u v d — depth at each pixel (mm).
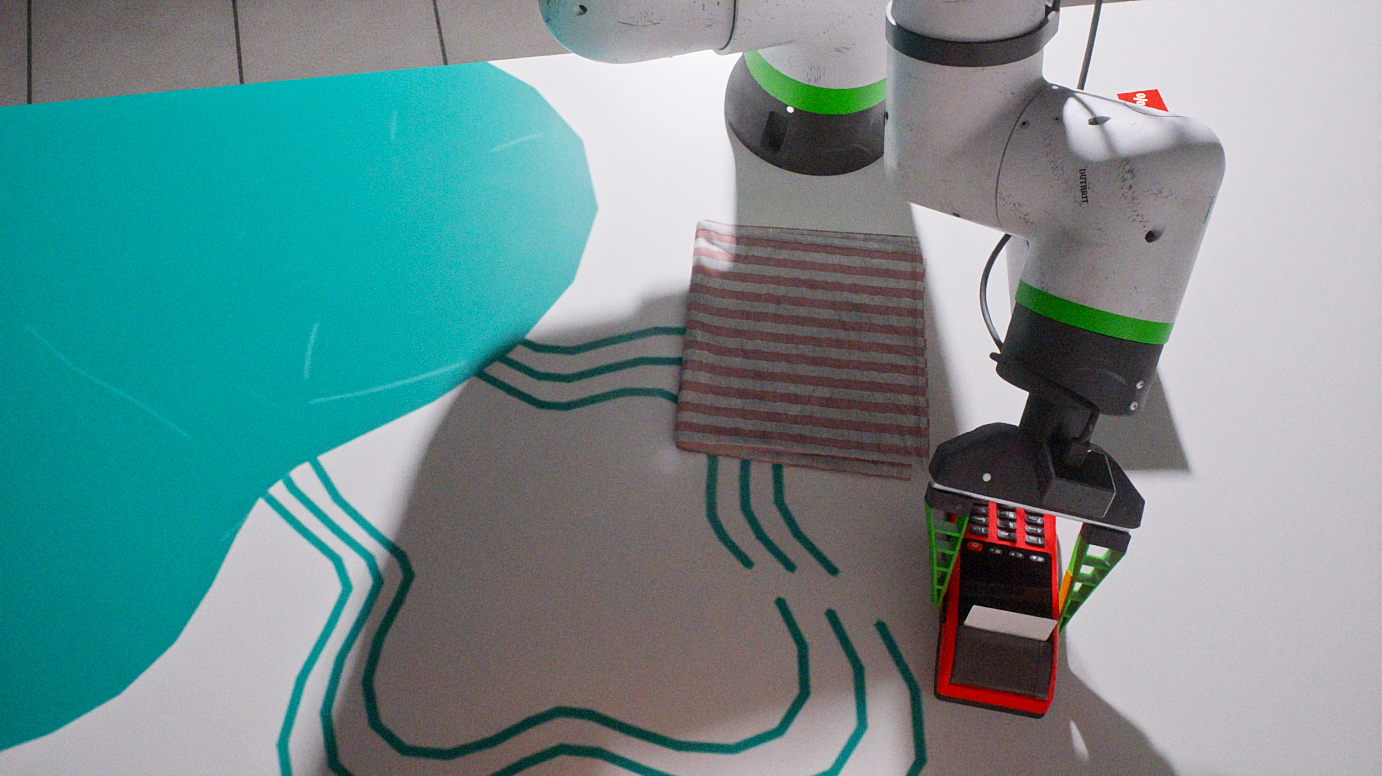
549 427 1170
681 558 1120
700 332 1213
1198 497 1175
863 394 1198
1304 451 1203
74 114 1299
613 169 1306
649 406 1185
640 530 1129
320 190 1274
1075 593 1086
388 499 1129
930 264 1275
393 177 1286
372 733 1037
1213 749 1070
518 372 1194
